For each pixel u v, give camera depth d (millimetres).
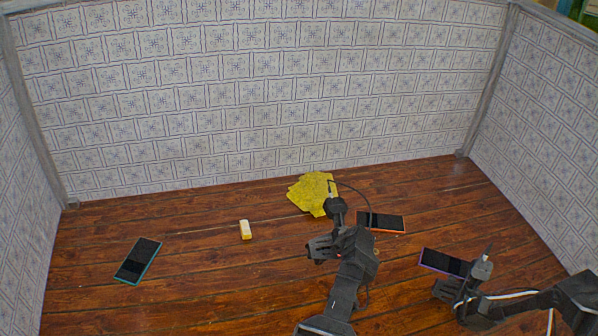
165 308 825
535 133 1040
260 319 823
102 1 740
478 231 1072
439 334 800
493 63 1142
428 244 1027
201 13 828
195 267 927
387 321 830
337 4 899
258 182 1204
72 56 797
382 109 1160
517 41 1046
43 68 790
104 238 975
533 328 795
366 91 1099
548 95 964
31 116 827
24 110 816
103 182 1057
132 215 1053
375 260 685
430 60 1083
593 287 402
